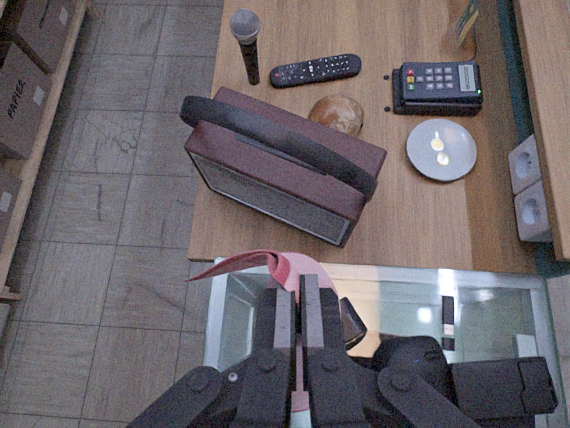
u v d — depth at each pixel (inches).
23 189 60.51
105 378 55.45
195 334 56.97
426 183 25.56
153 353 56.32
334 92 28.14
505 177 25.49
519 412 18.58
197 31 75.51
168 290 59.23
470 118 27.02
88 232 62.78
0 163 62.17
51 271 60.89
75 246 62.08
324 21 30.31
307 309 4.91
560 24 22.47
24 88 60.46
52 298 59.49
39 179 66.25
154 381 55.08
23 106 60.44
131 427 3.58
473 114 26.67
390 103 27.66
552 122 20.41
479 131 26.67
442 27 29.69
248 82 28.70
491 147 26.24
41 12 63.43
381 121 27.21
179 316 57.90
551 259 22.09
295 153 13.51
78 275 60.52
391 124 27.10
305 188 18.42
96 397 54.67
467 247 24.07
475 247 24.05
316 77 27.84
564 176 19.40
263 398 3.79
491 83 27.89
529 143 21.89
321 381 3.93
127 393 54.69
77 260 61.31
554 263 21.81
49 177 66.30
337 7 30.72
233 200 25.67
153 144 67.65
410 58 28.86
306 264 9.76
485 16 29.88
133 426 3.58
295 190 18.41
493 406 18.71
